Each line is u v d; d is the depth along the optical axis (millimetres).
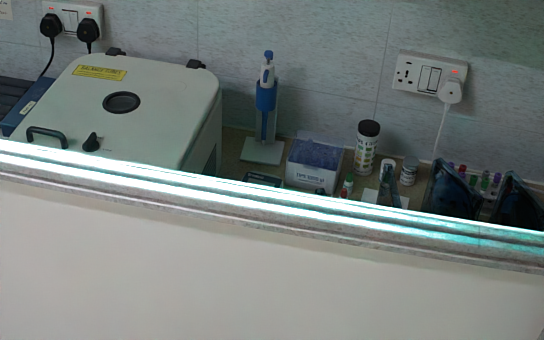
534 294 740
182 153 1193
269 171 1516
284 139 1606
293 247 759
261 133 1530
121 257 827
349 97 1516
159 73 1378
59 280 885
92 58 1409
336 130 1580
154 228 781
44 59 1628
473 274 736
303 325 845
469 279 742
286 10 1413
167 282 841
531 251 664
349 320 823
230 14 1447
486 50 1369
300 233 700
